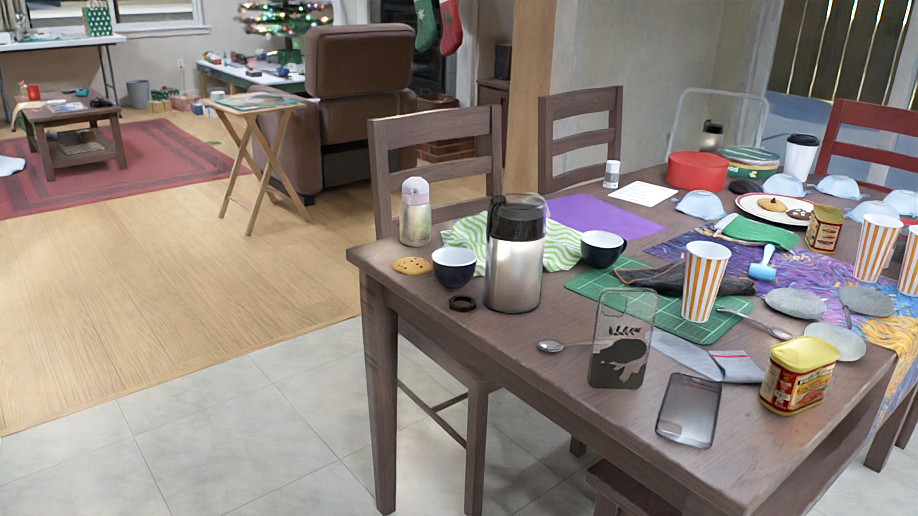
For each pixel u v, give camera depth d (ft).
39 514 5.092
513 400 6.772
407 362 7.381
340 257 10.013
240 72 19.113
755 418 2.742
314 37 10.645
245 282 9.131
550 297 3.748
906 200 5.323
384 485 5.101
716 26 11.254
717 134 10.136
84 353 7.318
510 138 10.734
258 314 8.298
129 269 9.411
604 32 9.347
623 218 5.004
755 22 10.794
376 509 5.330
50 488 5.366
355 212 11.880
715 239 4.649
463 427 6.346
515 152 10.724
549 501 5.463
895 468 5.859
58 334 7.676
